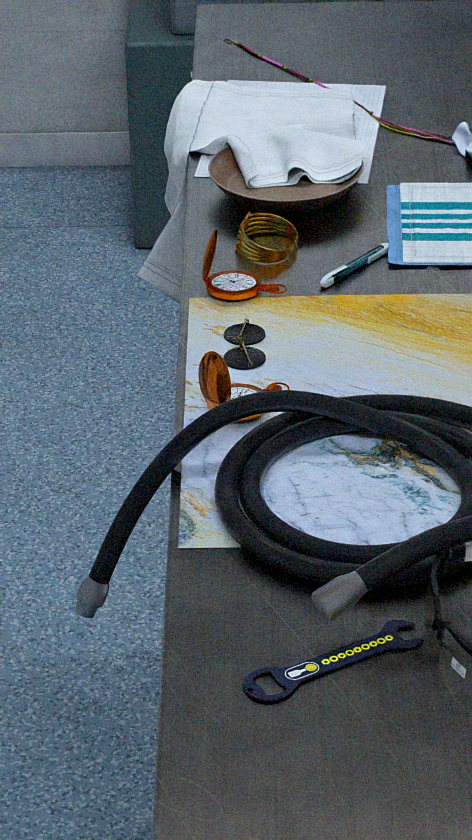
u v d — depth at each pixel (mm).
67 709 2793
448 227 1958
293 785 1324
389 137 2139
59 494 3222
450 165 2080
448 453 1609
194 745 1358
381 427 1640
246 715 1382
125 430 3373
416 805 1306
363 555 1505
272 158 2068
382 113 2189
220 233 1966
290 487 1604
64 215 4025
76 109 4153
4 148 4189
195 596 1492
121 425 3386
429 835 1284
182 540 1548
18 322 3677
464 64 2295
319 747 1354
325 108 2194
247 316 1830
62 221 4004
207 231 1970
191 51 3696
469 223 1964
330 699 1394
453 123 2165
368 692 1399
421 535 1448
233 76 2279
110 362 3555
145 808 2629
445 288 1868
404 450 1645
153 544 3107
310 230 1968
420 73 2276
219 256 1927
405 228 1958
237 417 1624
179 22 3700
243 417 1628
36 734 2752
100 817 2617
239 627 1461
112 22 4058
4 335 3639
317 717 1379
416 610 1474
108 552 1641
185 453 1621
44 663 2876
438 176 2060
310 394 1641
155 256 2127
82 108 4151
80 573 3049
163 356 3569
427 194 2018
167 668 1425
